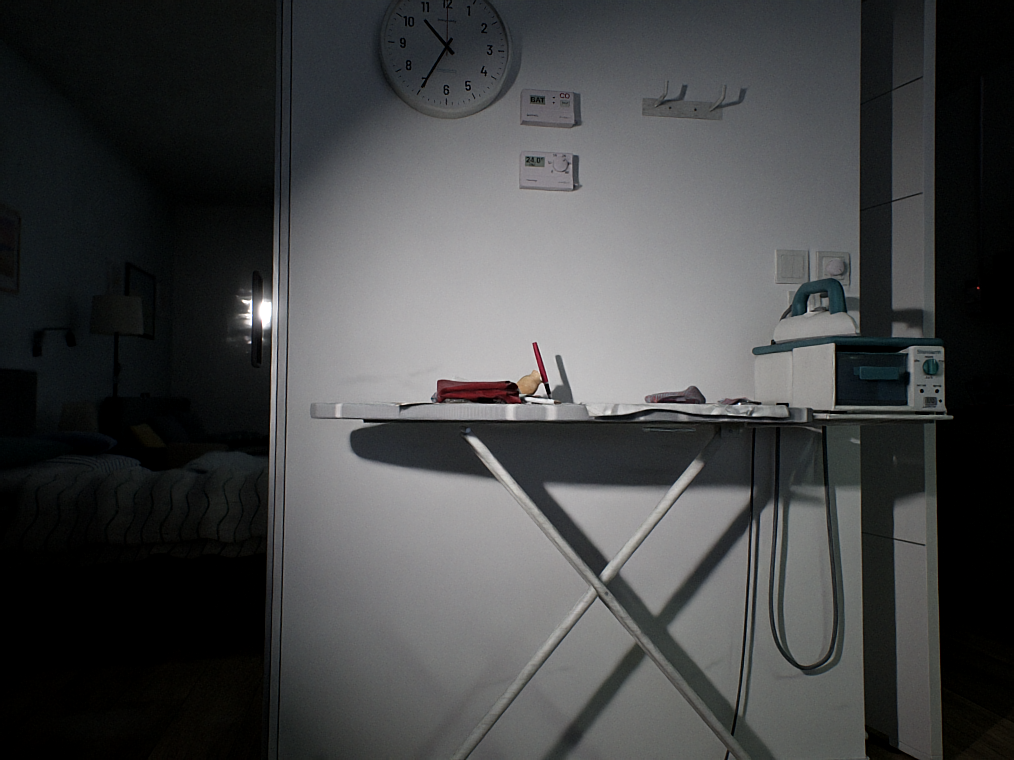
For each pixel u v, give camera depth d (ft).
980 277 14.212
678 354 6.344
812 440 6.501
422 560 5.971
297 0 5.958
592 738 6.134
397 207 6.026
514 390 5.066
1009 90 13.932
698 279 6.390
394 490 5.955
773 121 6.535
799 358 5.510
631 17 6.369
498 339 6.117
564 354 6.196
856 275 6.609
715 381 6.386
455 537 6.016
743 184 6.477
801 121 6.574
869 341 5.158
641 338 6.299
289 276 5.883
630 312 6.292
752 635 6.366
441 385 5.005
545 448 6.148
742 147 6.485
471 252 6.105
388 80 6.003
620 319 6.277
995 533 12.461
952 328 15.122
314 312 5.904
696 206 6.407
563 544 5.171
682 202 6.389
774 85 6.546
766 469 6.430
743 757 5.320
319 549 5.855
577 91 6.279
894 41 7.231
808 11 6.613
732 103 6.483
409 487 5.973
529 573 6.097
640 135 6.351
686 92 6.423
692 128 6.422
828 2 6.643
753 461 6.306
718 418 4.987
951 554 13.381
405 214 6.034
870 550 7.337
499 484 6.082
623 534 6.225
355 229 5.971
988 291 14.201
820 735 6.428
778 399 5.788
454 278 6.077
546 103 6.121
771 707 6.371
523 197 6.183
